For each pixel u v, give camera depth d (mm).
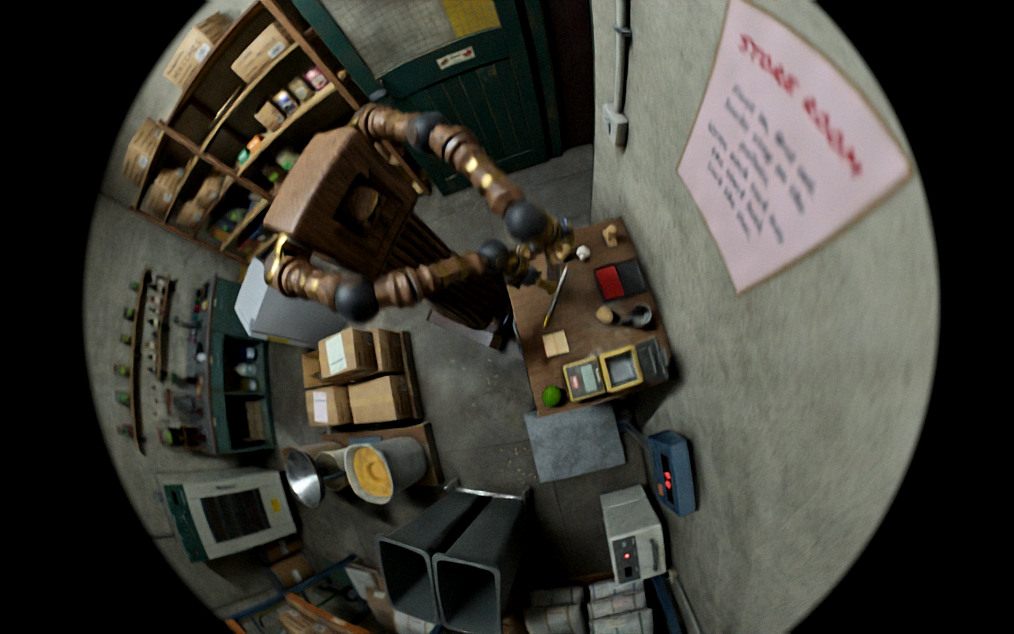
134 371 755
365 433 1729
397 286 465
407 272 481
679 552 749
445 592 727
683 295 569
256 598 786
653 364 579
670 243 563
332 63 1090
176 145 776
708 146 300
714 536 455
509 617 933
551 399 715
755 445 328
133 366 754
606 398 731
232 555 954
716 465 487
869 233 89
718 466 476
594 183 1028
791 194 182
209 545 631
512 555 940
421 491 1648
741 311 352
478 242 1995
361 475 1266
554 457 1463
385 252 785
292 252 545
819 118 98
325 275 479
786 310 241
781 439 255
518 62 1151
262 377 2158
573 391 710
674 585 768
